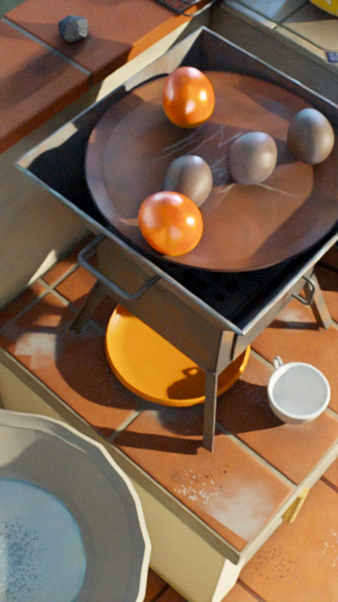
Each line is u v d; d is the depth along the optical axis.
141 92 1.113
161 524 1.374
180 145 1.069
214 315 0.910
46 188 1.001
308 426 1.297
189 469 1.255
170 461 1.261
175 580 1.583
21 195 1.252
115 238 0.962
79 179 1.101
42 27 1.223
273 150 1.004
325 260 1.472
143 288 0.975
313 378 1.295
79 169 1.095
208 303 1.093
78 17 1.194
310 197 1.026
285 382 1.309
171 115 1.045
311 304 1.332
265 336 1.384
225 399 1.319
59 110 1.161
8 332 1.376
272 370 1.352
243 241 0.986
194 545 1.318
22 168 1.017
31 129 1.137
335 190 1.031
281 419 1.265
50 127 1.205
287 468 1.258
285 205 1.018
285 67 1.312
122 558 1.069
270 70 1.130
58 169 1.071
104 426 1.289
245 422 1.298
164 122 1.091
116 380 1.333
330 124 1.085
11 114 1.122
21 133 1.125
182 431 1.289
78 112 1.237
